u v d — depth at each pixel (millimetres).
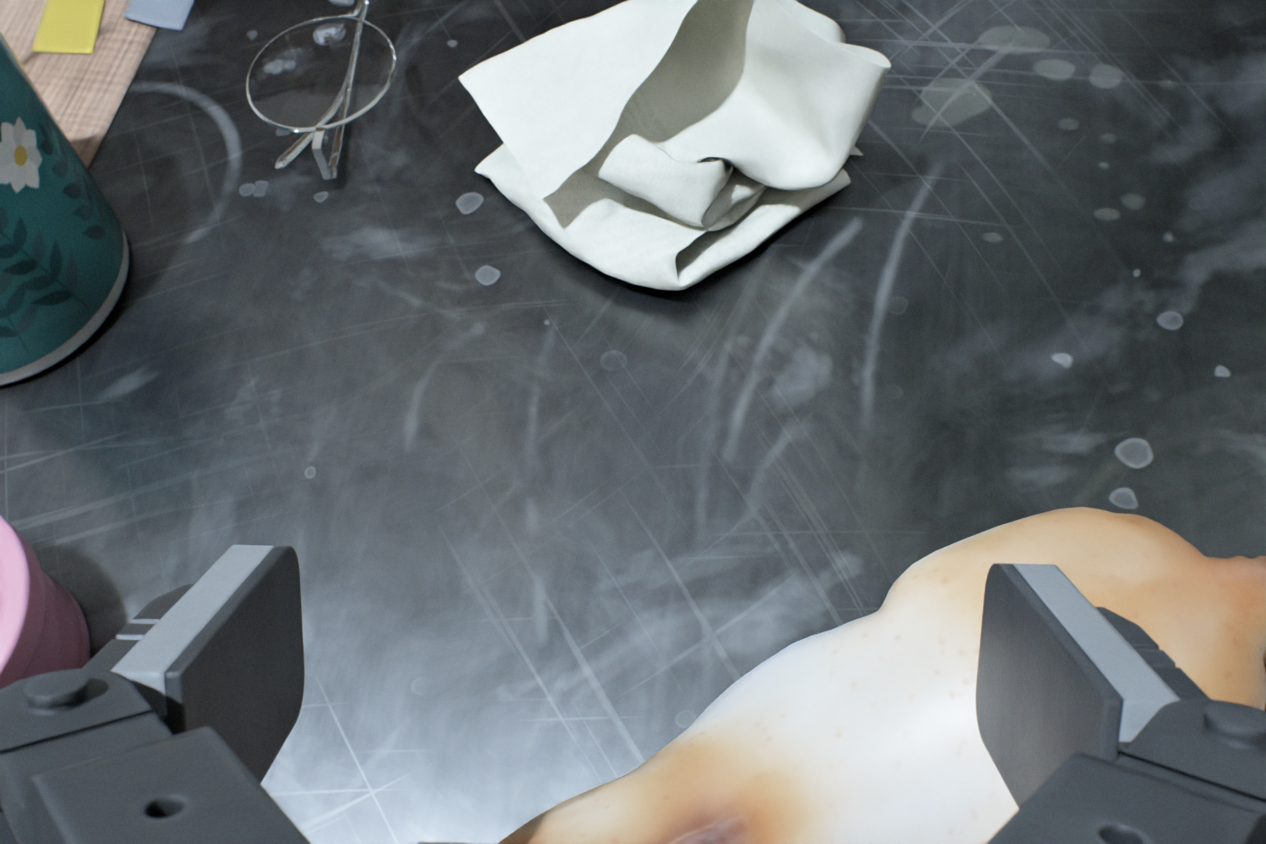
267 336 371
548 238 379
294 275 383
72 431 361
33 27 461
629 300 363
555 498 331
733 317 356
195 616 121
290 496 341
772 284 360
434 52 429
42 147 338
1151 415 324
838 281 358
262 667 132
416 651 313
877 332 347
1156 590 174
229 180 408
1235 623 176
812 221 371
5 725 97
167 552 336
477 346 361
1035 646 125
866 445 329
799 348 348
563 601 315
